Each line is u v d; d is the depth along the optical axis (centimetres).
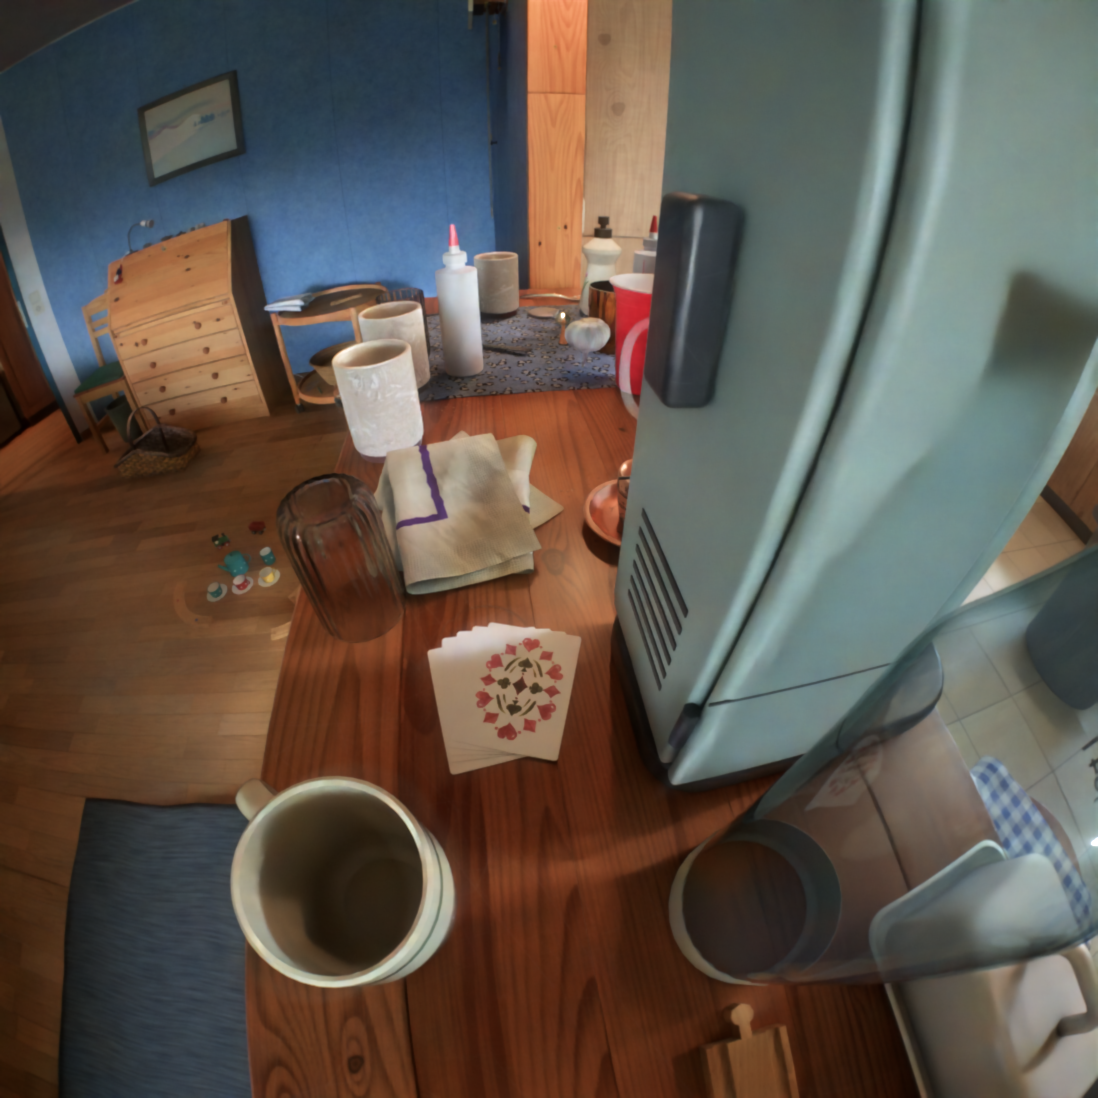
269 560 153.3
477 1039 15.9
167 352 192.7
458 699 28.8
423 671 30.3
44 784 89.2
